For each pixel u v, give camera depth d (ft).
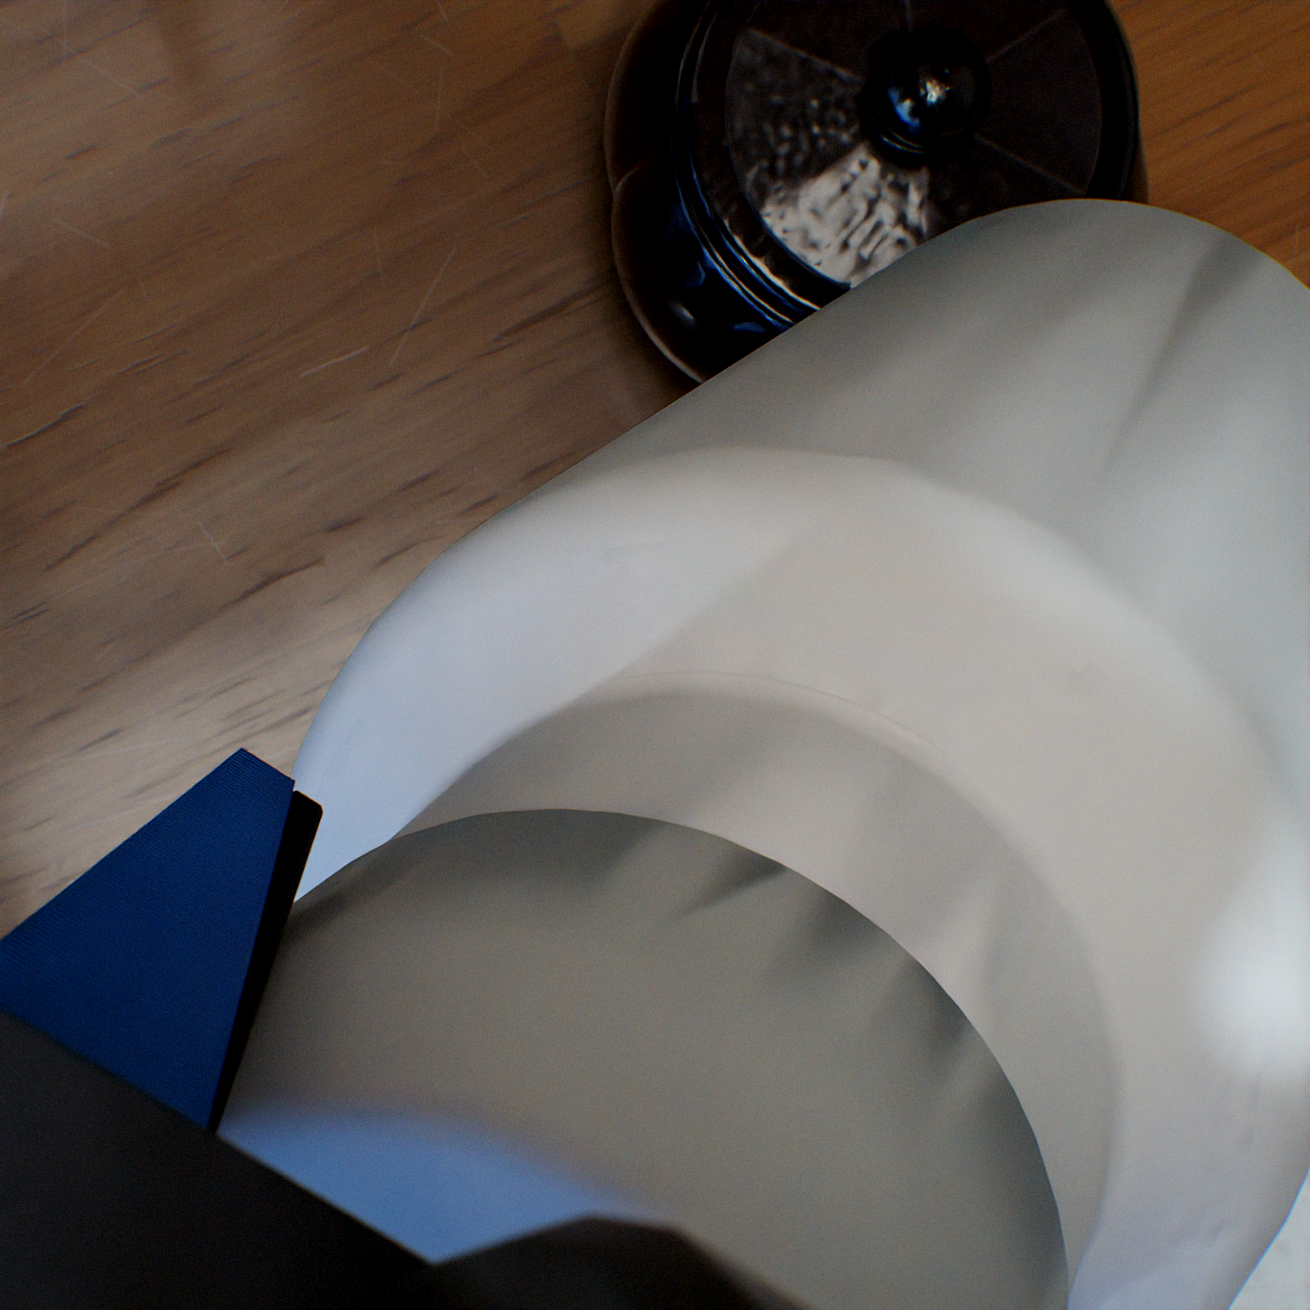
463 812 0.503
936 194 1.418
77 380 1.588
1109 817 0.552
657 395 1.621
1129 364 0.755
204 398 1.594
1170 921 0.554
